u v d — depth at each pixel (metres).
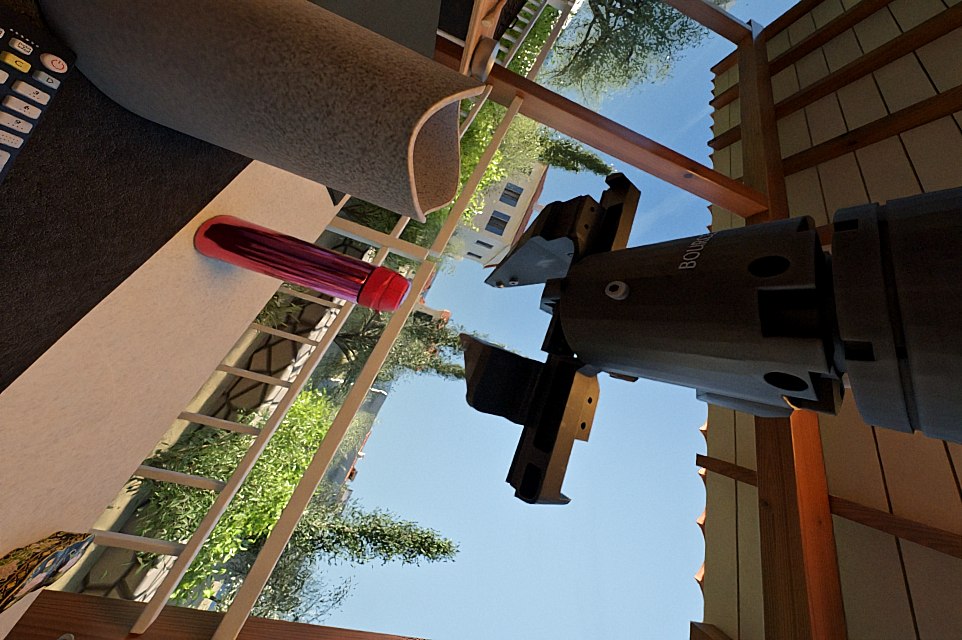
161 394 0.363
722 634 0.919
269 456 1.477
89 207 0.200
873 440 0.880
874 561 0.781
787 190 1.484
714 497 1.116
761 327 0.055
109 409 0.301
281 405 0.579
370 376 0.635
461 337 0.172
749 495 1.040
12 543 0.272
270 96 0.157
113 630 0.432
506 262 0.160
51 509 0.294
